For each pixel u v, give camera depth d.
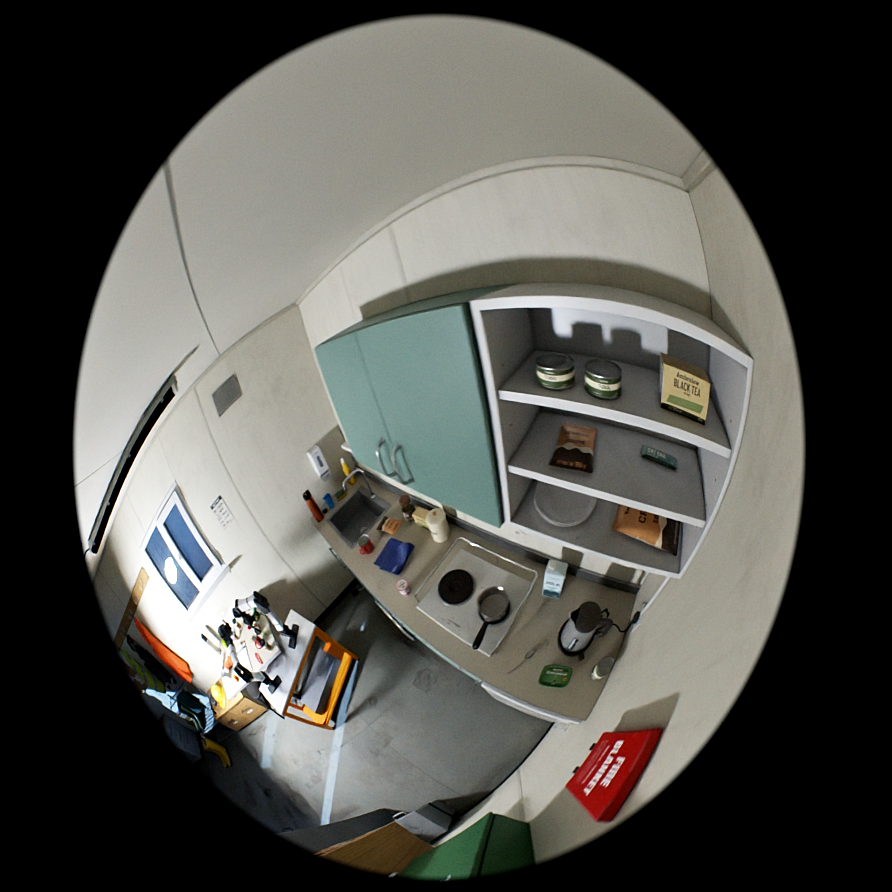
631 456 0.468
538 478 0.552
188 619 0.697
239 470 1.349
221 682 0.738
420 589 1.136
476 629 0.950
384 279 0.883
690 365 0.232
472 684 1.349
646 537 0.416
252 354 1.303
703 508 0.245
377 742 0.975
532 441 0.634
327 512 1.886
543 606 0.935
